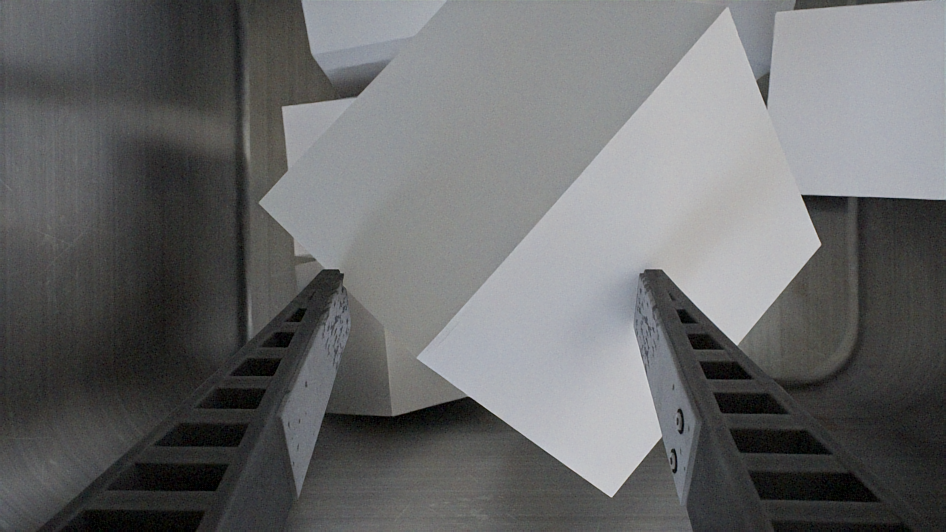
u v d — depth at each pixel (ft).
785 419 0.346
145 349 1.189
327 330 0.454
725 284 0.572
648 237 0.492
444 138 0.533
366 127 0.607
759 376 0.377
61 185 0.972
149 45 1.215
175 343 1.294
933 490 0.941
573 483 0.973
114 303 1.097
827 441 0.330
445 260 0.452
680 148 0.473
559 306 0.468
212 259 1.458
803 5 1.612
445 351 0.426
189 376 1.318
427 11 1.336
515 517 0.855
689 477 0.370
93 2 1.054
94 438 0.997
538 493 0.935
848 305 1.606
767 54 1.316
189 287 1.353
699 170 0.494
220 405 0.385
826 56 1.127
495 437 1.204
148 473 0.332
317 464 1.069
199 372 1.360
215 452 0.333
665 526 0.825
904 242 1.447
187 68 1.357
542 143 0.467
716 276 0.560
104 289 1.071
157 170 1.235
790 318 1.607
